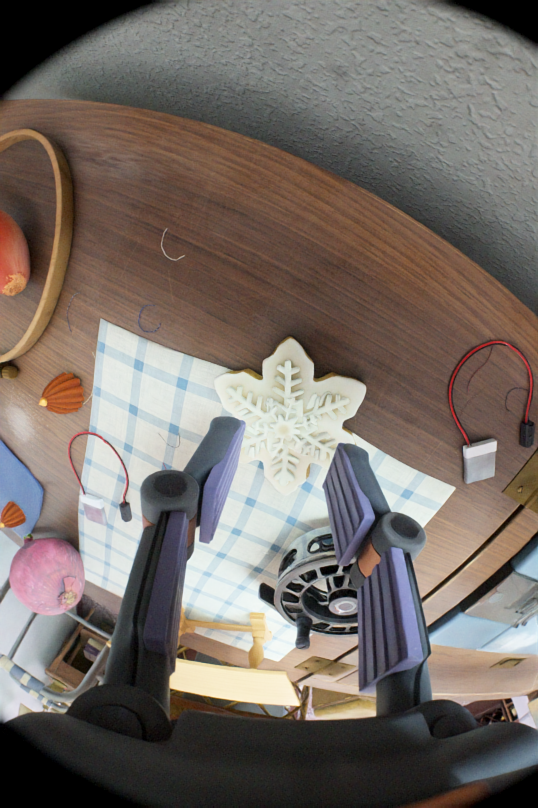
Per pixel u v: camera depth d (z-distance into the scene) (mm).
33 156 103
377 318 132
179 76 122
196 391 150
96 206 118
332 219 118
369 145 144
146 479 64
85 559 213
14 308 139
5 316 141
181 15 61
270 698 165
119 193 116
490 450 146
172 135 105
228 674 151
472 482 159
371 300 130
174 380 148
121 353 145
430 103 86
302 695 575
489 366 136
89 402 158
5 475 190
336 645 229
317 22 59
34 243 125
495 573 194
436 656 235
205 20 65
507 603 192
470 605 196
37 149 102
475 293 124
